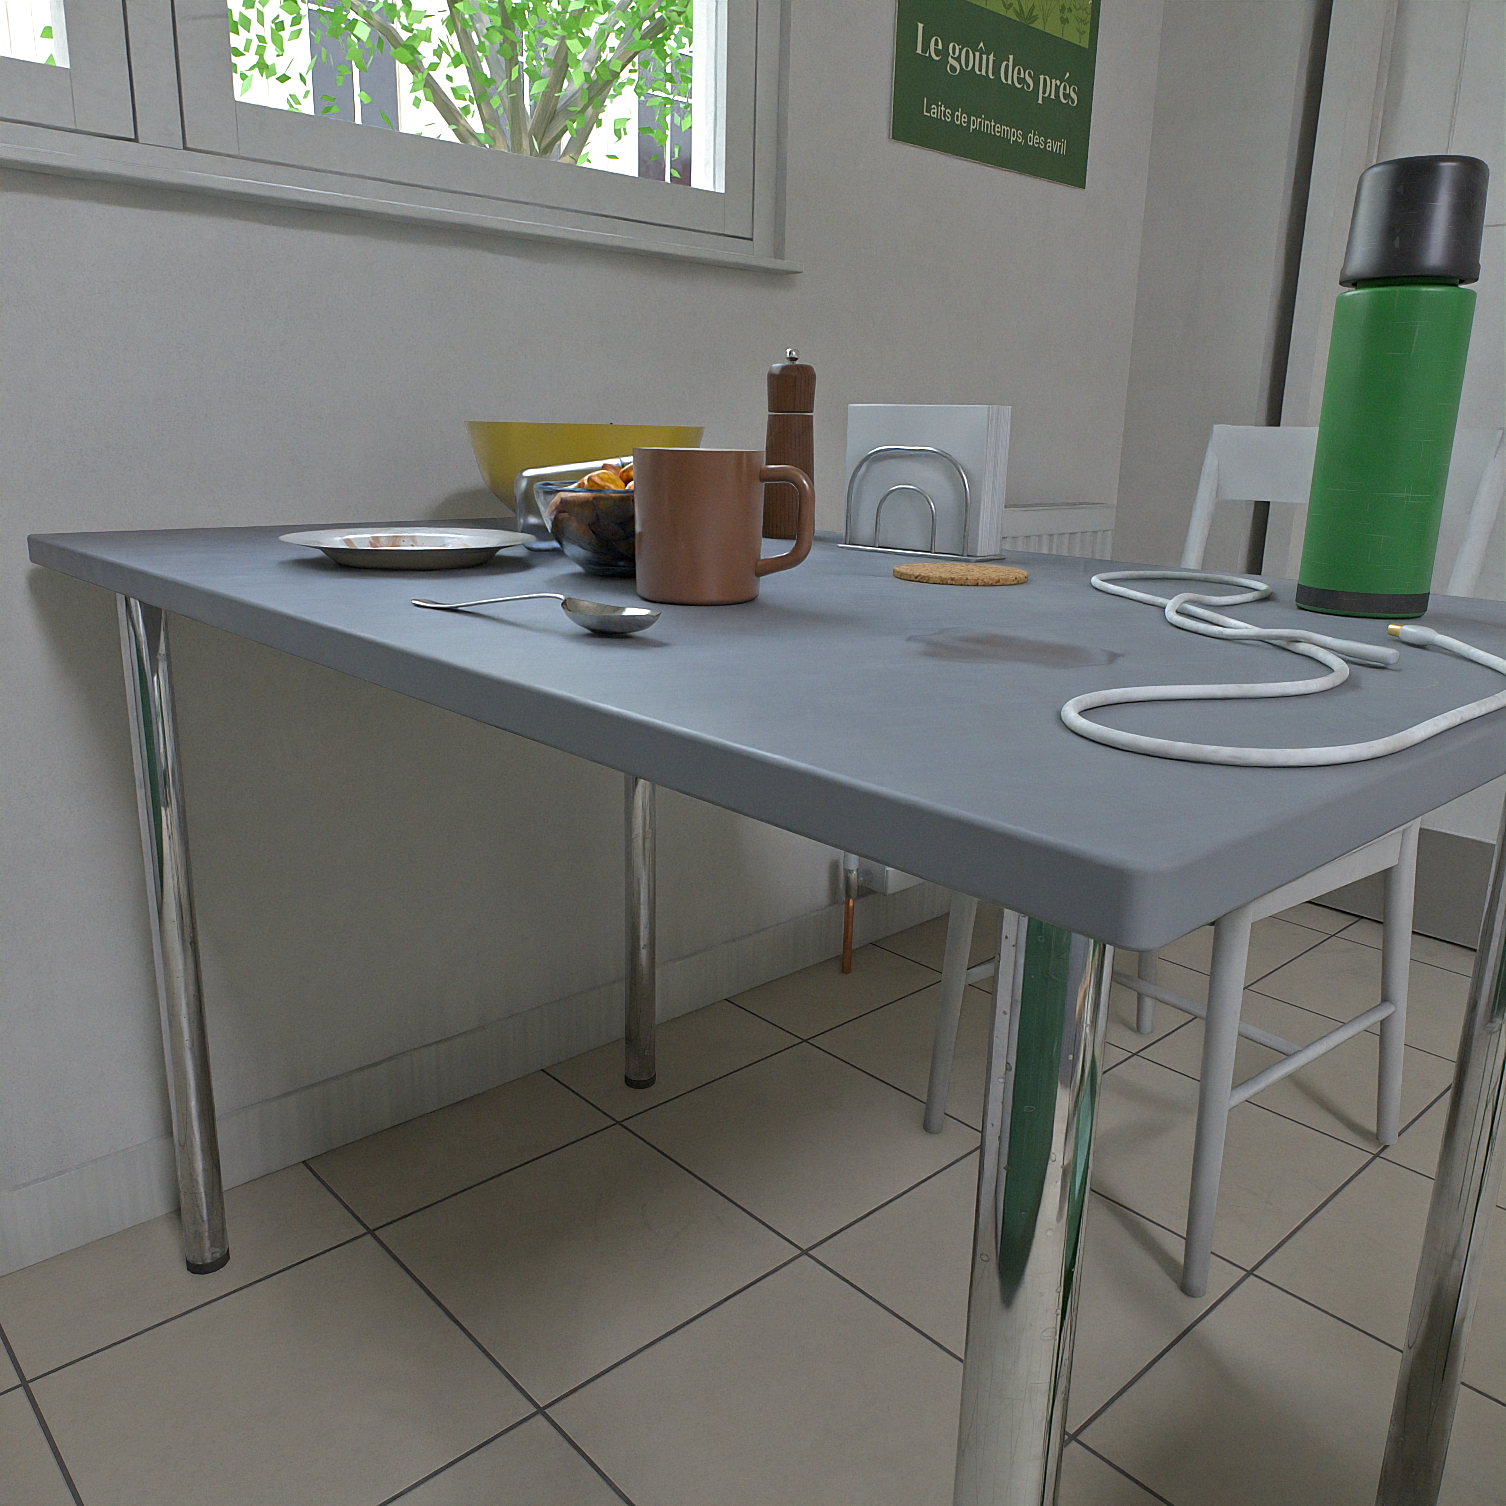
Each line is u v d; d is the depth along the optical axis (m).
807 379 1.181
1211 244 2.151
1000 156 1.931
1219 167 2.121
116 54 1.124
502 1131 1.516
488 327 1.405
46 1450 1.035
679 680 0.527
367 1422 1.072
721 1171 1.445
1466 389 1.993
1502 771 0.496
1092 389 2.234
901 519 1.087
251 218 1.211
